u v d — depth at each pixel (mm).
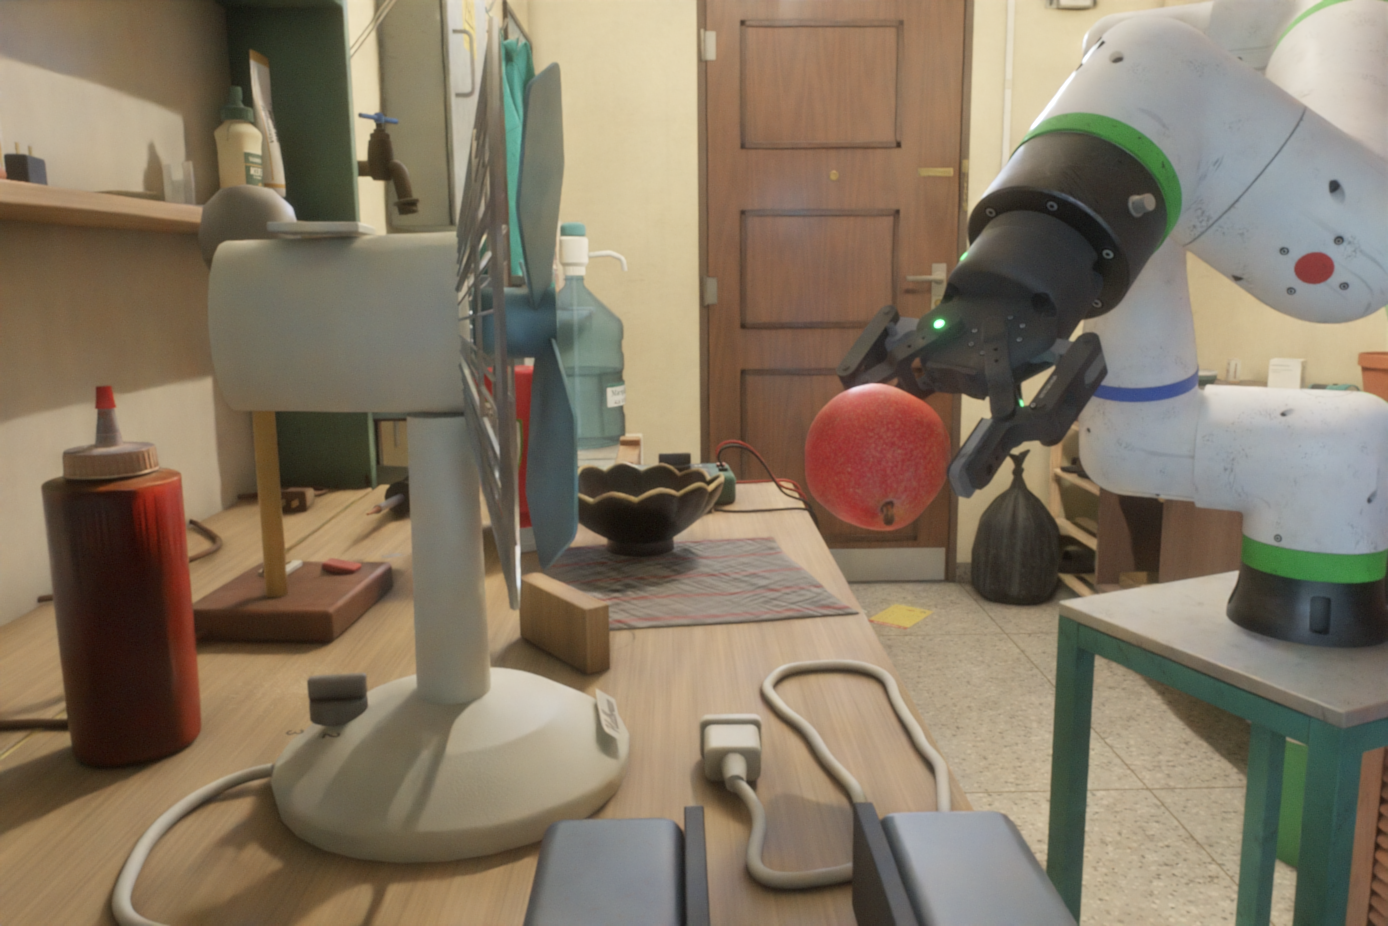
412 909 391
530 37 3474
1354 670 1011
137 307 898
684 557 869
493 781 441
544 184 436
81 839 441
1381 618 1084
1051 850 1272
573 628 624
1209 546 2363
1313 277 623
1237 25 950
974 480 521
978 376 559
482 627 484
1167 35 627
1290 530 1084
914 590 3728
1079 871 1266
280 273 425
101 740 500
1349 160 611
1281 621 1094
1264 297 658
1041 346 553
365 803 431
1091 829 2127
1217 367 3188
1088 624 1188
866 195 3587
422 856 422
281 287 423
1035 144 610
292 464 1161
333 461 1162
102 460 489
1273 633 1099
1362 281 613
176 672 514
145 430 909
